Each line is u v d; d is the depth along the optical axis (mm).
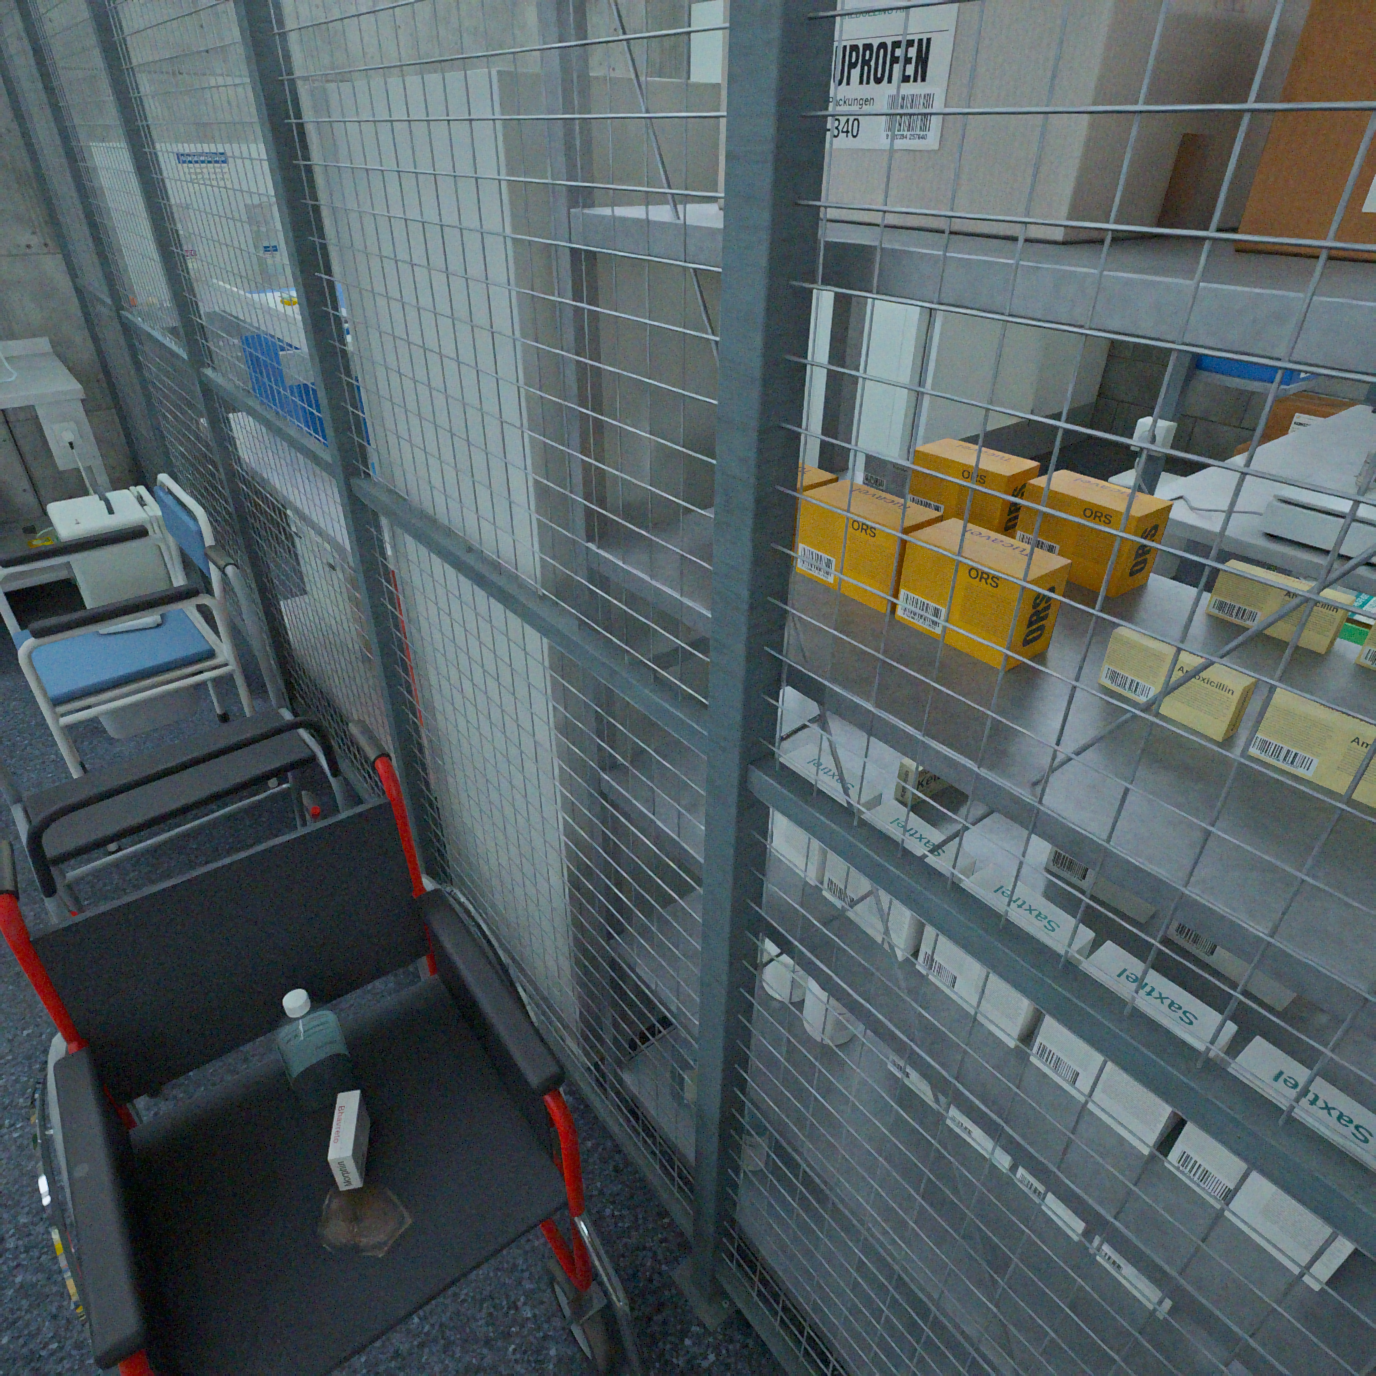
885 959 972
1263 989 927
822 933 1002
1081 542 953
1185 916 586
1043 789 587
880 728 760
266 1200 1100
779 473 688
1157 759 697
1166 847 610
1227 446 5166
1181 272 487
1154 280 473
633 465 1216
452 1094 1225
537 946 1781
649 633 1380
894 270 597
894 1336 1279
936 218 679
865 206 543
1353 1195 496
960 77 627
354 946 1286
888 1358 1255
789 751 1301
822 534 939
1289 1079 743
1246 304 443
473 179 993
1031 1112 820
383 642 1700
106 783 1676
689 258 753
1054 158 594
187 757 1480
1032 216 618
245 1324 985
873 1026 920
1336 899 570
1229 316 451
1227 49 621
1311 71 527
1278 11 361
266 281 3974
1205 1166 743
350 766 2443
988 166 632
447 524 1403
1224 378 2005
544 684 1187
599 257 1049
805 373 659
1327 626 835
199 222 3723
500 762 1584
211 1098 1215
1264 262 535
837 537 923
